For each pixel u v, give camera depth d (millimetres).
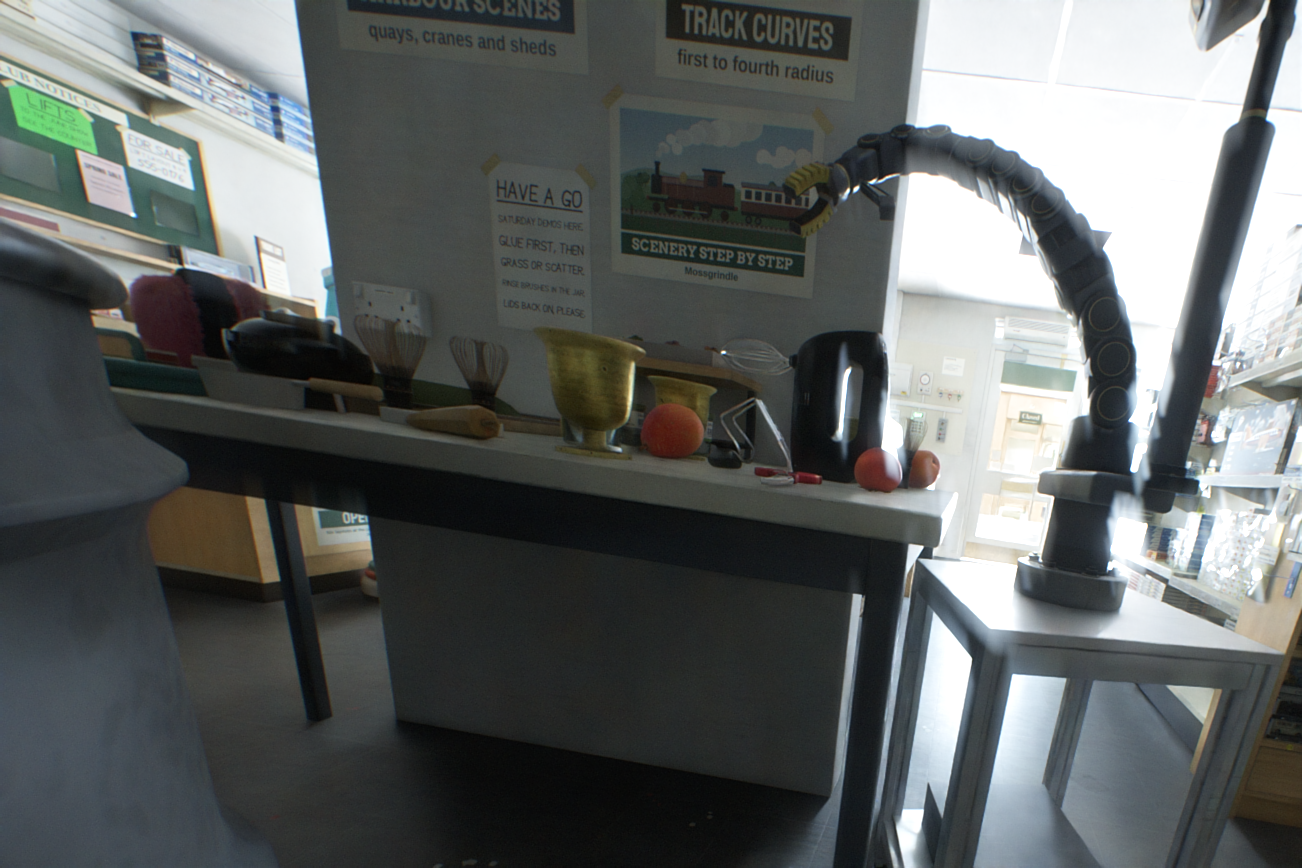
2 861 169
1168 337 5082
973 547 5823
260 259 3164
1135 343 5121
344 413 589
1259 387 2255
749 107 1020
